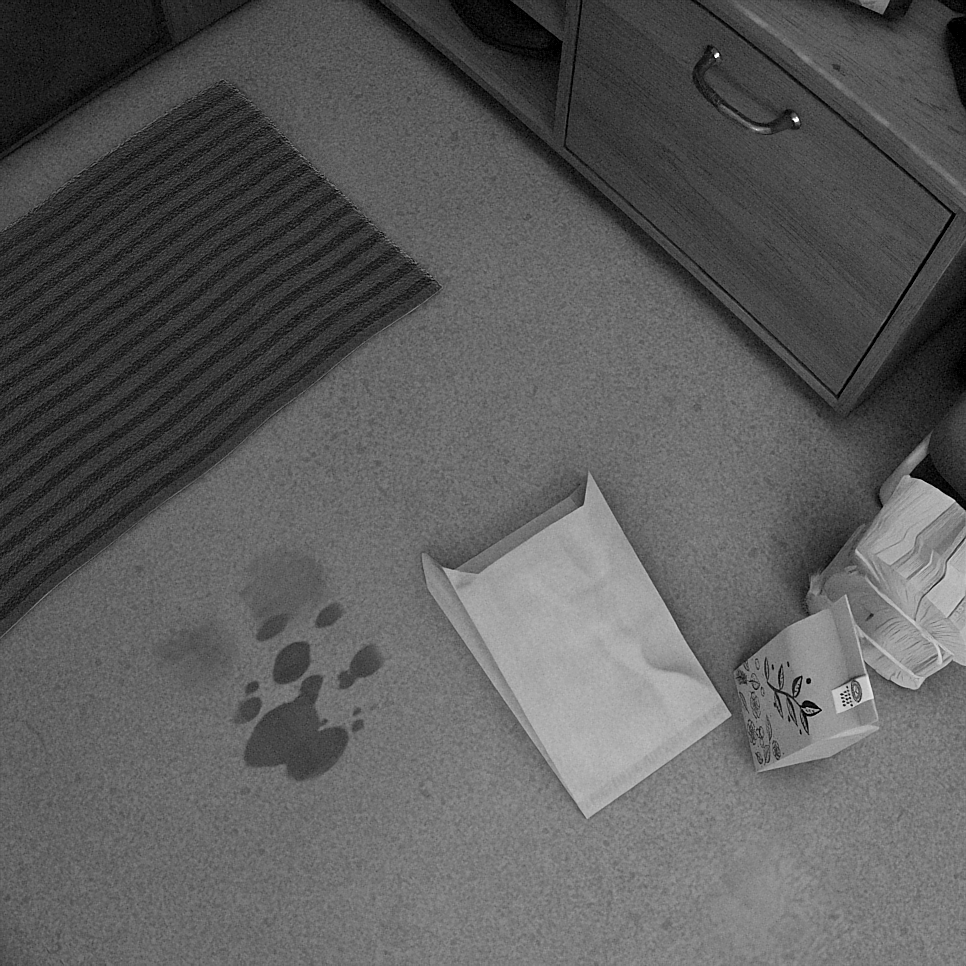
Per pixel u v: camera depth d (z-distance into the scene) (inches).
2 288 50.54
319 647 44.69
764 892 41.28
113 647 44.50
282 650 44.61
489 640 43.21
